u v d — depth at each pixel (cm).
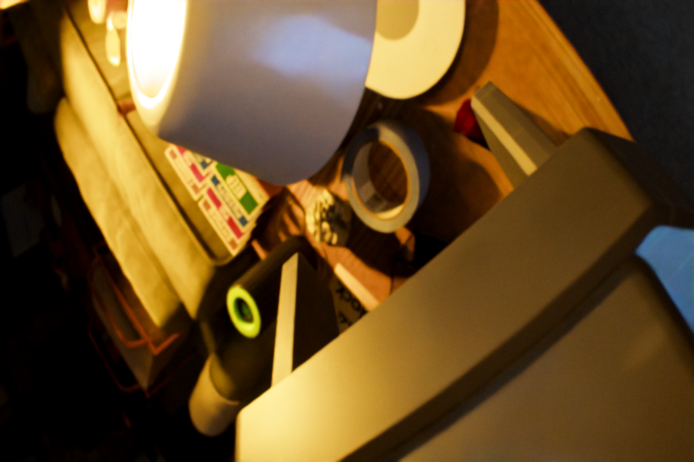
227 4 20.8
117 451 290.1
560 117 45.4
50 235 218.3
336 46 24.5
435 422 6.5
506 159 11.6
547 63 44.3
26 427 242.6
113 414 302.7
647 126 95.7
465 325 6.8
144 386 137.1
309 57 24.0
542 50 44.2
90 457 273.3
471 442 5.9
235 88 23.1
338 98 26.2
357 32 24.9
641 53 90.8
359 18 24.7
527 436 5.4
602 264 5.7
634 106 96.4
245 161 28.4
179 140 25.4
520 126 10.4
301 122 26.3
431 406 6.5
